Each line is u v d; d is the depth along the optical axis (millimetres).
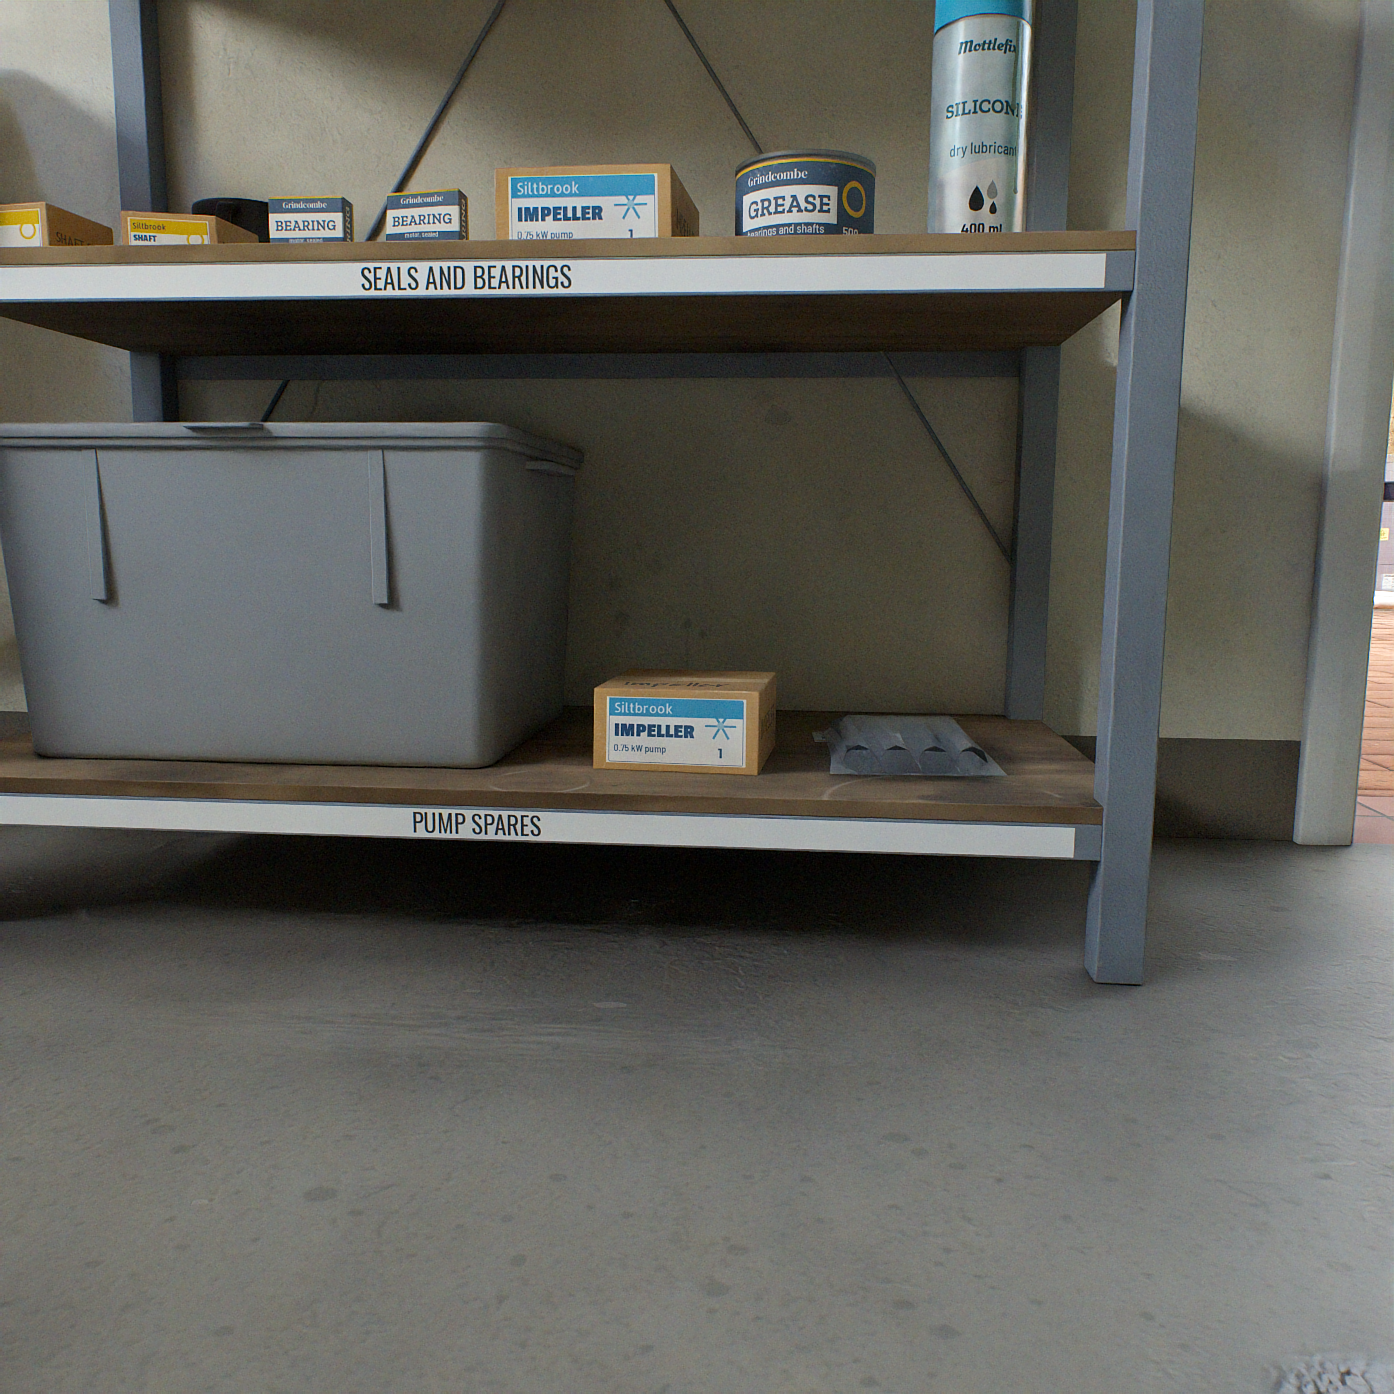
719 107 1093
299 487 828
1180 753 1137
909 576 1137
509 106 1110
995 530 1124
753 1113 595
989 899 948
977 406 1109
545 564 987
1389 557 4947
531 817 789
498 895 949
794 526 1140
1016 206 779
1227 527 1104
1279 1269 471
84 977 768
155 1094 610
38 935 847
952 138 773
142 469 836
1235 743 1131
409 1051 663
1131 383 715
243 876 995
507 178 793
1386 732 1784
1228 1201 520
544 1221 500
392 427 807
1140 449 720
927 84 1074
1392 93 1027
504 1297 450
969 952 827
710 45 1086
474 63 1107
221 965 791
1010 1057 661
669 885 979
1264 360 1080
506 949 826
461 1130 576
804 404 1123
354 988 753
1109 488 1109
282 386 1162
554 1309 444
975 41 758
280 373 1157
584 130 1107
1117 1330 434
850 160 780
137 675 866
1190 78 689
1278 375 1081
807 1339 428
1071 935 864
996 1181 534
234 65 1128
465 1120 586
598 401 1141
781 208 780
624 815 783
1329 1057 665
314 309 916
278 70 1124
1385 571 4958
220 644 855
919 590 1138
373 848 1086
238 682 860
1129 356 715
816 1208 512
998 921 894
